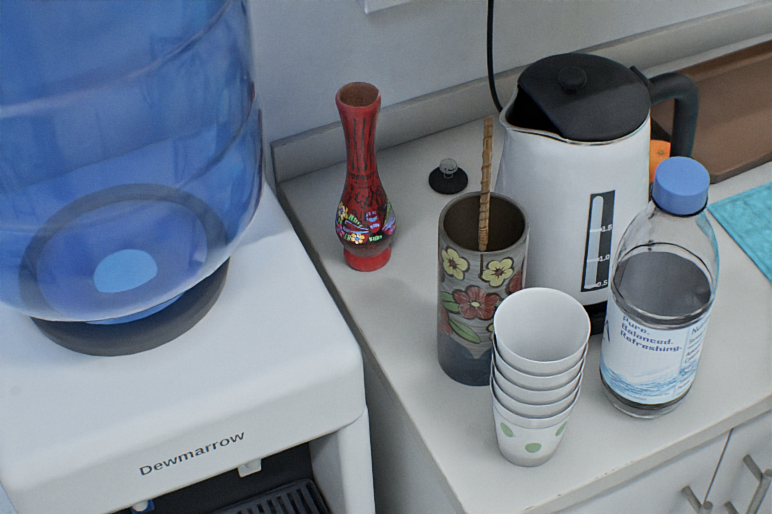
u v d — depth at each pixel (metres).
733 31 1.346
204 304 0.881
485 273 0.896
